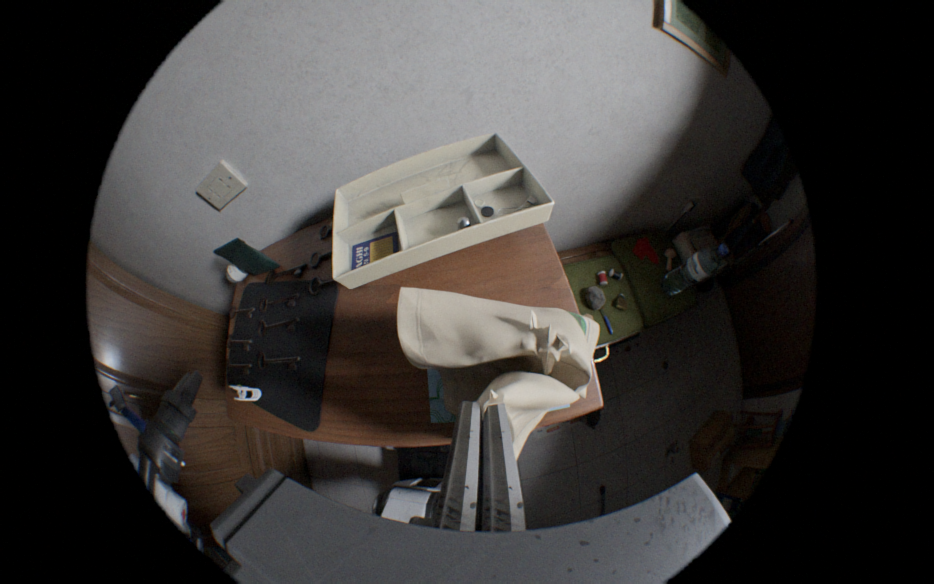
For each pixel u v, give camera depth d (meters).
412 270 0.321
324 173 0.319
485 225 0.214
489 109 0.269
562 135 0.318
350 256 0.266
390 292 0.314
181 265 0.354
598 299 0.582
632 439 0.727
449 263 0.315
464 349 0.147
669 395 0.753
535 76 0.215
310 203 0.371
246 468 0.504
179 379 0.372
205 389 0.493
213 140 0.162
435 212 0.268
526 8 0.114
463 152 0.294
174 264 0.333
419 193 0.237
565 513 0.643
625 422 0.777
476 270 0.304
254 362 0.307
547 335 0.131
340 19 0.104
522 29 0.146
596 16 0.097
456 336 0.148
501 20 0.135
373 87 0.208
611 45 0.136
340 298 0.326
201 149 0.159
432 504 0.343
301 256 0.381
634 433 0.738
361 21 0.116
